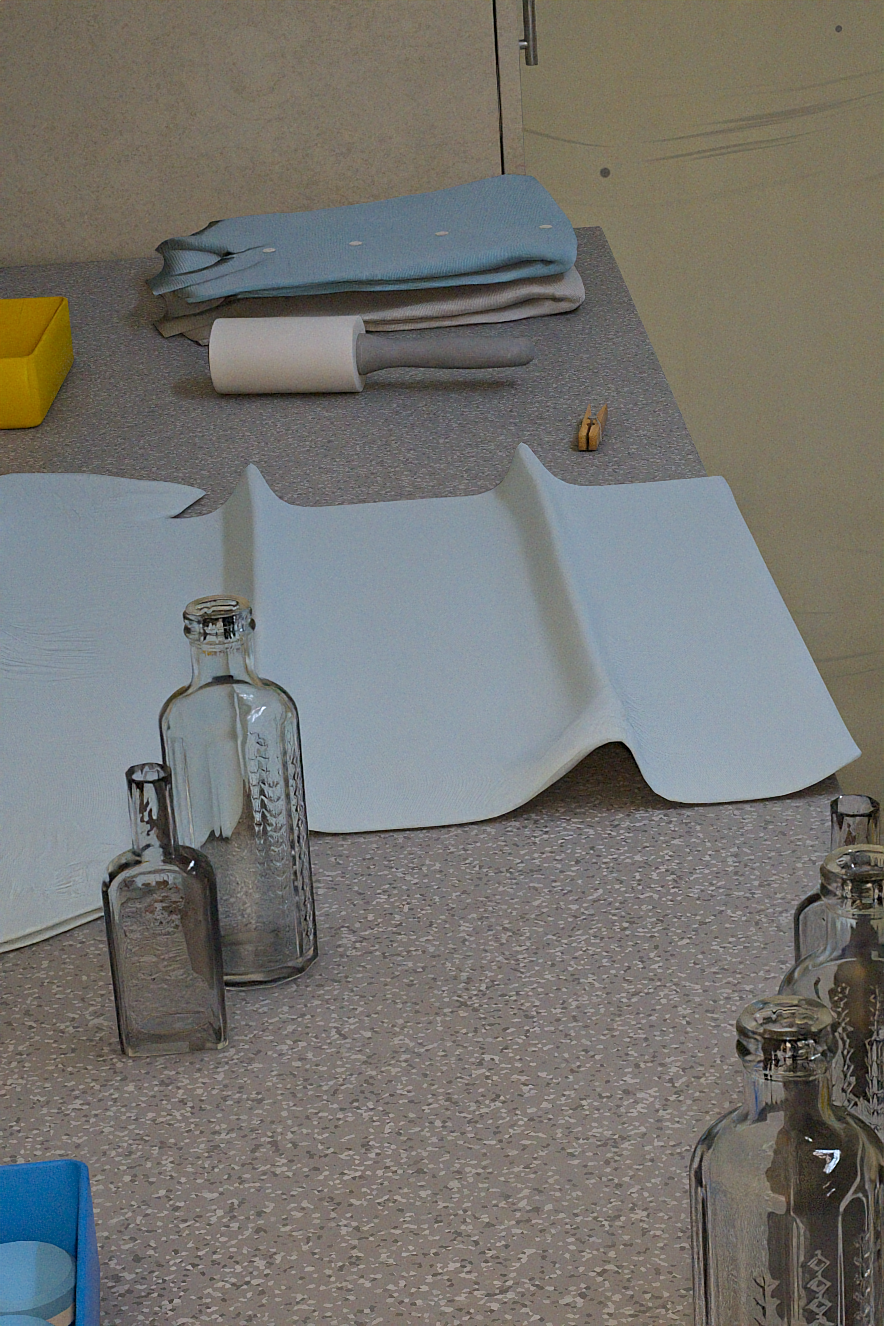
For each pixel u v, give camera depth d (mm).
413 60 2501
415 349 2082
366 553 1764
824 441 3170
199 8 2478
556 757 1405
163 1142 1146
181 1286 1052
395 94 2510
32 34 2480
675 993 1235
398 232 2386
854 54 3030
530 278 2254
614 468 1905
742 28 3016
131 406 2106
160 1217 1096
